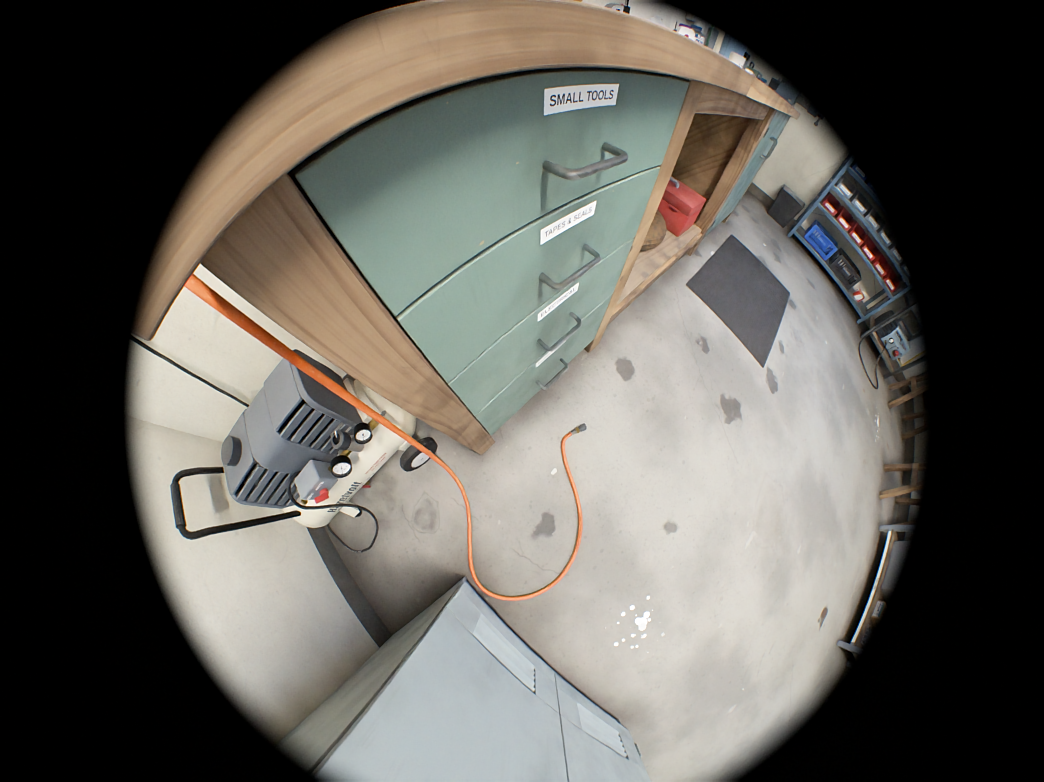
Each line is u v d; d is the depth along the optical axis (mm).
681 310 1032
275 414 359
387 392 271
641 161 257
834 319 1070
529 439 888
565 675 653
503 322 357
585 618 716
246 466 331
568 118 149
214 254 59
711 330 1005
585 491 837
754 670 570
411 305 215
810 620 591
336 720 165
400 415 652
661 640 672
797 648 558
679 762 457
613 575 755
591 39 67
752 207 1380
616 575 755
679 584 730
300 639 385
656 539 782
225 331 374
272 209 73
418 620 595
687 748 482
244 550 403
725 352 974
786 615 627
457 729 233
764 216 1358
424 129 100
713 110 247
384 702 197
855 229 788
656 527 793
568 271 377
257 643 270
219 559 311
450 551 788
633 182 289
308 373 239
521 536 801
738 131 509
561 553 783
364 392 594
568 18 52
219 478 436
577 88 124
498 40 55
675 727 534
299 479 423
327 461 513
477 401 501
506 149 148
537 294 366
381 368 237
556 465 862
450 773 153
